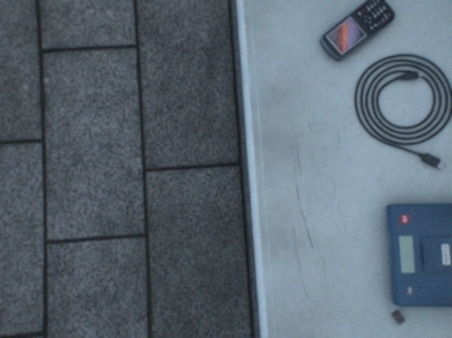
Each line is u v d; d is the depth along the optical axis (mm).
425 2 932
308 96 911
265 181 892
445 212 853
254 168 895
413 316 863
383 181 892
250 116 907
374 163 896
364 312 864
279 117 906
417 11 930
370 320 863
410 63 918
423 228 850
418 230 849
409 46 922
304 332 860
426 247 843
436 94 911
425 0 933
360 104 907
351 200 888
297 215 885
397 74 916
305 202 887
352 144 900
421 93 911
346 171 894
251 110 908
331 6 932
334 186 891
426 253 842
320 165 896
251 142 902
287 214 885
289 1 933
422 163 896
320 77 916
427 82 911
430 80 914
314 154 898
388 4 916
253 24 928
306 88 913
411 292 835
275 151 899
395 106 909
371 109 908
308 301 866
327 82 914
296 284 870
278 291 868
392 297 858
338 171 894
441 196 888
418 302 835
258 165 896
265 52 922
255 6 932
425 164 895
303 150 899
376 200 888
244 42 924
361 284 870
